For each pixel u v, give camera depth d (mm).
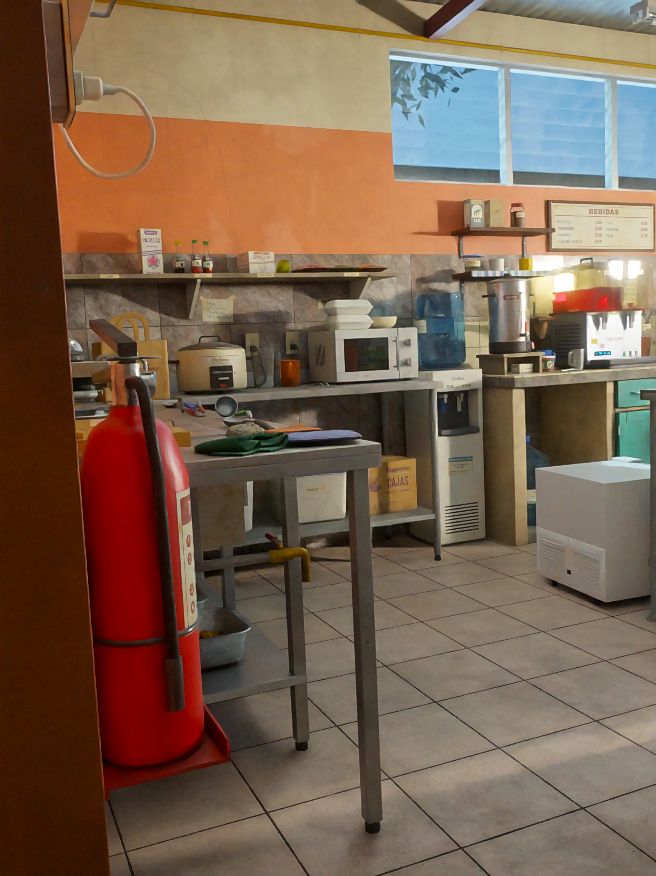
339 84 4371
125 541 911
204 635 2423
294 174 4311
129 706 932
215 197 4154
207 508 2045
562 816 1890
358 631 1806
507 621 3212
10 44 661
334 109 4371
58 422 699
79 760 729
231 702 2584
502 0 4570
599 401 4569
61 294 692
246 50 4158
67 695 720
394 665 2823
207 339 4196
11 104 665
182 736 956
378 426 4626
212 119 4117
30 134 673
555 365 4921
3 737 702
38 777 716
